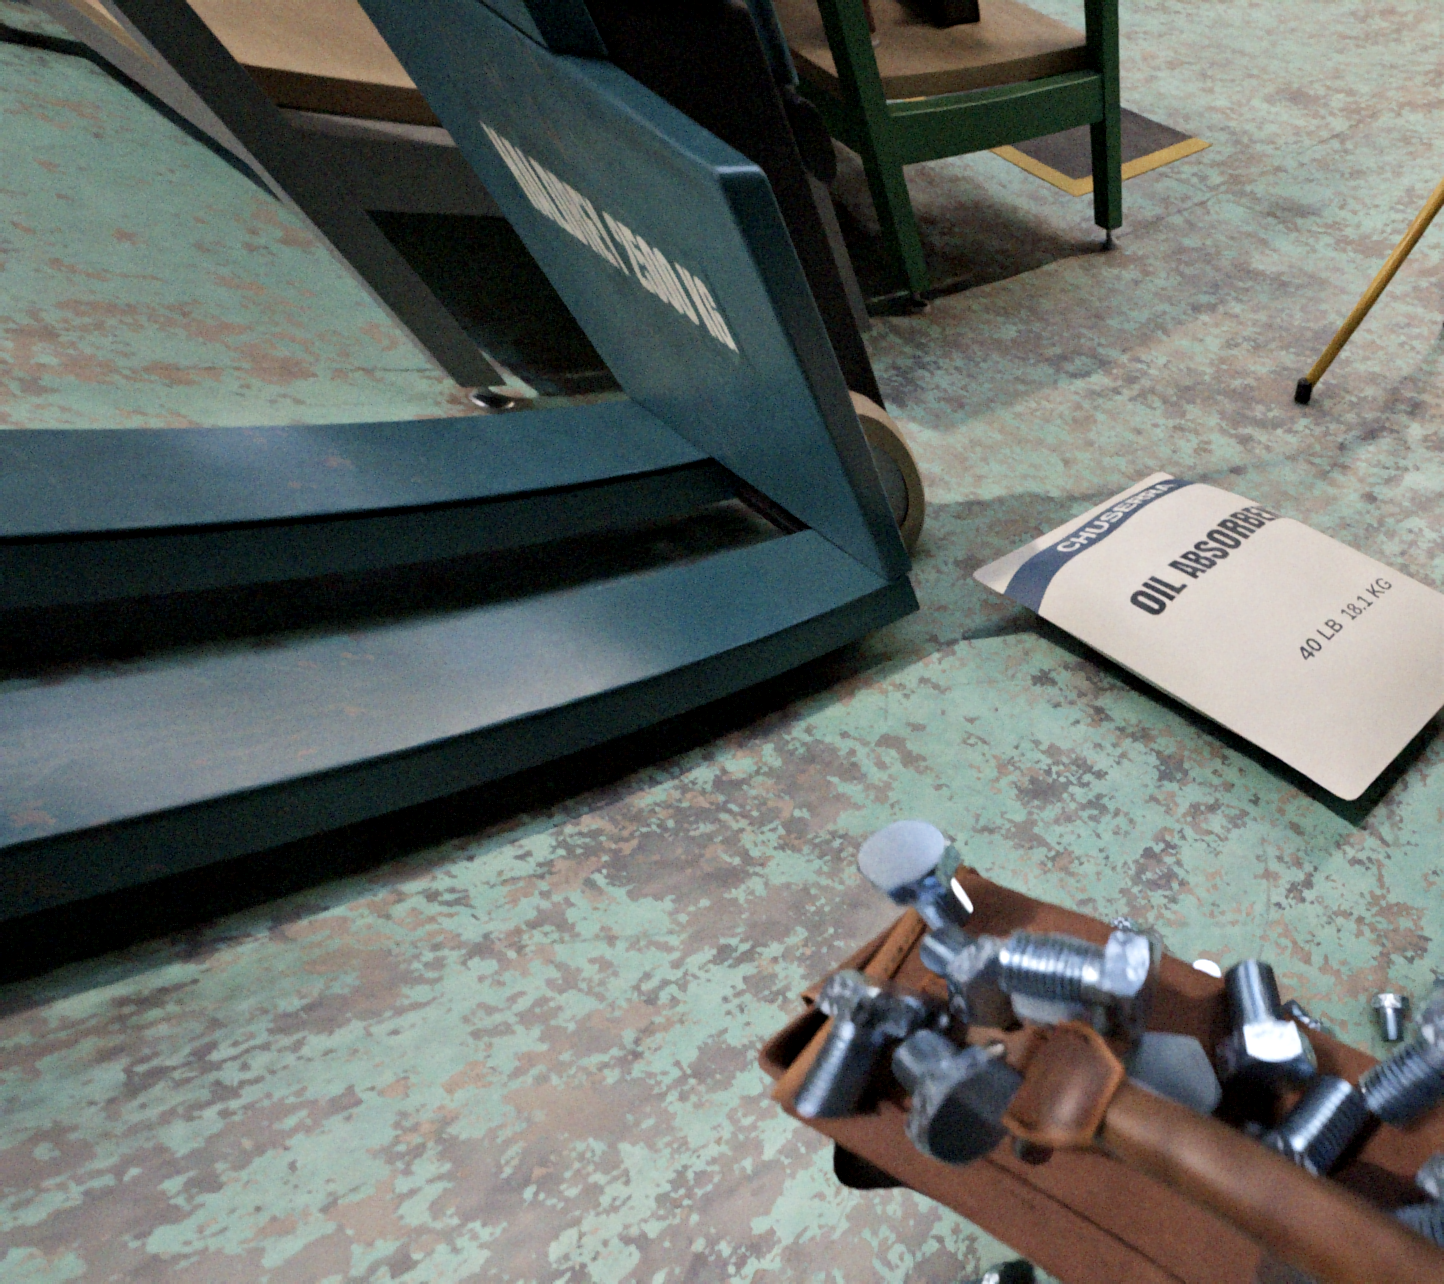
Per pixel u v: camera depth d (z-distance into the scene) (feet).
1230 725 2.157
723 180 1.719
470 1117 1.580
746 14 2.090
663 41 2.005
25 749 1.741
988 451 3.607
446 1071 1.635
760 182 1.759
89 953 1.779
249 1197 1.508
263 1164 1.538
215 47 2.651
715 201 1.762
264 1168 1.534
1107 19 4.597
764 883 1.960
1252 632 2.180
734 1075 1.633
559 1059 1.651
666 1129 1.563
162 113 4.097
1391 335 4.640
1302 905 2.013
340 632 2.408
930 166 5.698
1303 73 7.639
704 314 2.102
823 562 2.463
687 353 2.326
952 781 2.248
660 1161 1.526
